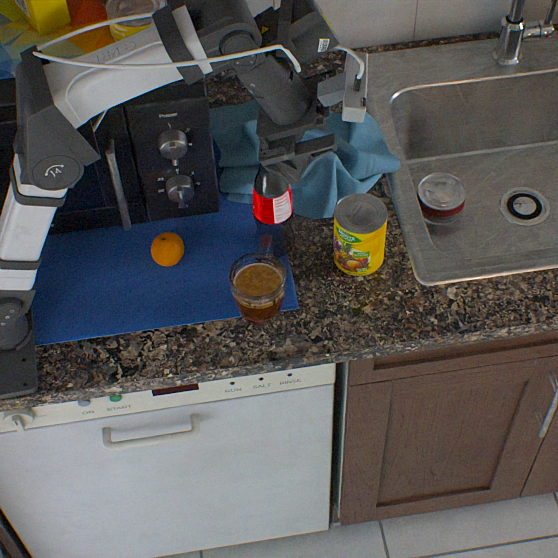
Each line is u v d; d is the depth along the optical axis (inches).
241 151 62.78
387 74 67.72
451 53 68.84
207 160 56.02
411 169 71.58
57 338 55.50
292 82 45.67
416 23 68.66
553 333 60.65
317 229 59.91
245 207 60.97
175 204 58.62
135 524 73.75
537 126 71.47
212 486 70.53
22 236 48.14
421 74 67.65
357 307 56.47
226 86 67.49
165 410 60.72
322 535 85.59
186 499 71.61
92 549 76.27
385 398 63.34
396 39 69.55
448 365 61.17
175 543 77.90
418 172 71.39
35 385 53.26
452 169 71.50
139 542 76.61
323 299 56.85
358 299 56.80
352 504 76.47
